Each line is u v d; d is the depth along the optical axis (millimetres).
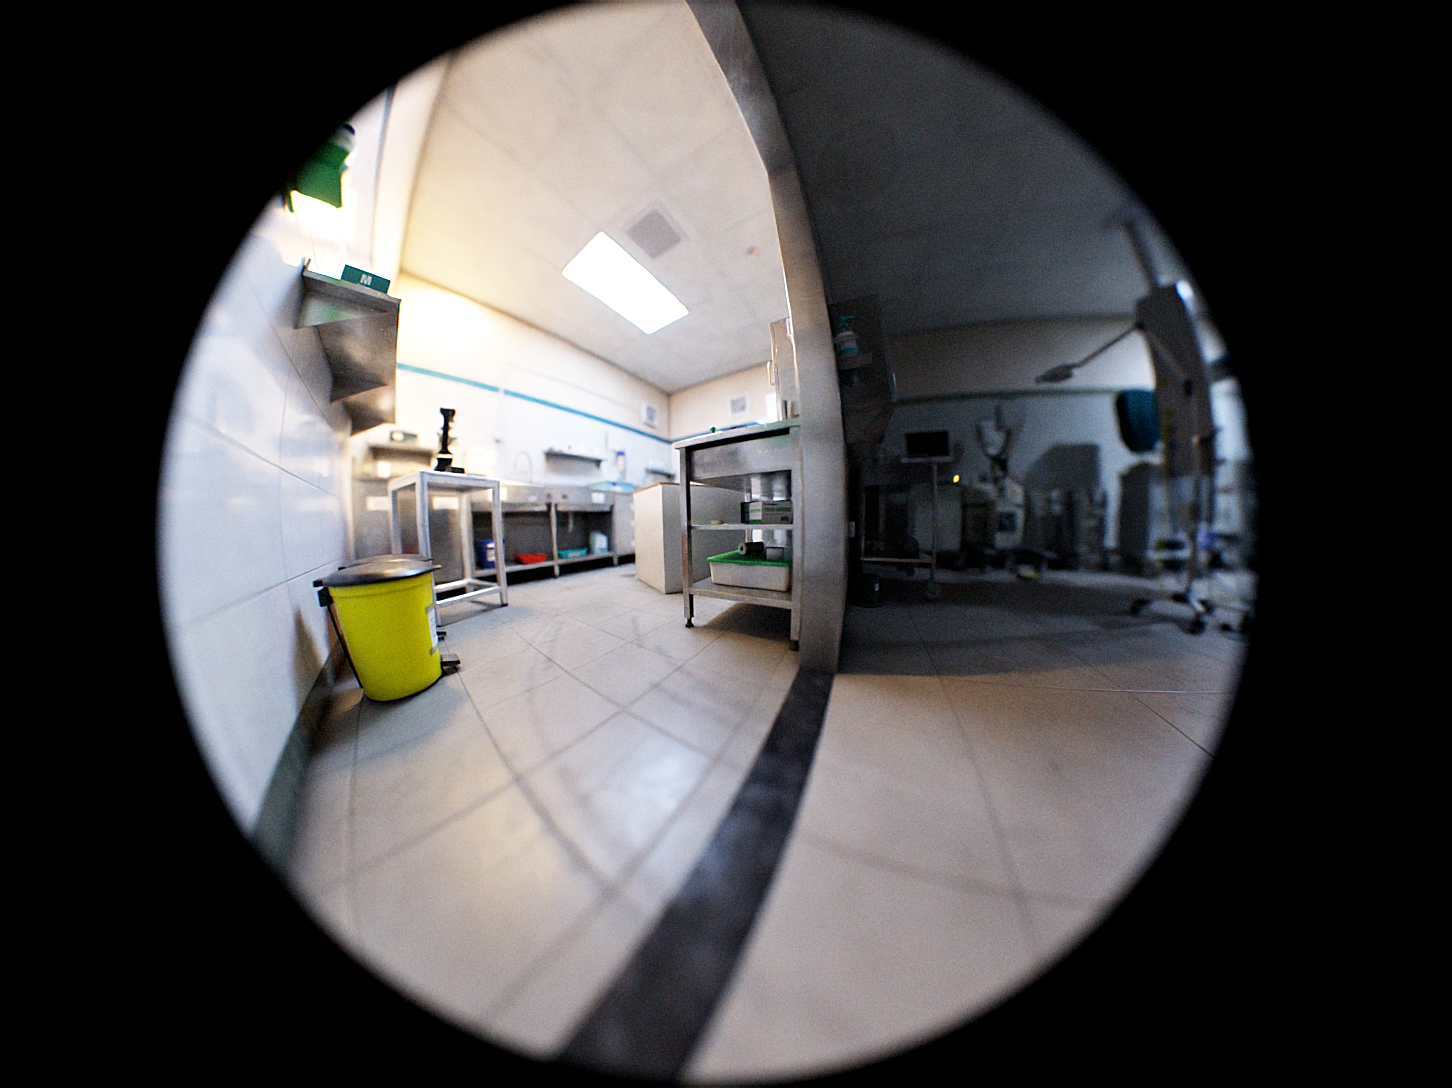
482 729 475
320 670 390
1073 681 431
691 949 151
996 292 1500
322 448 534
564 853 254
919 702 551
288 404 296
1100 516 1314
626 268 1764
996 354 1925
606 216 1262
